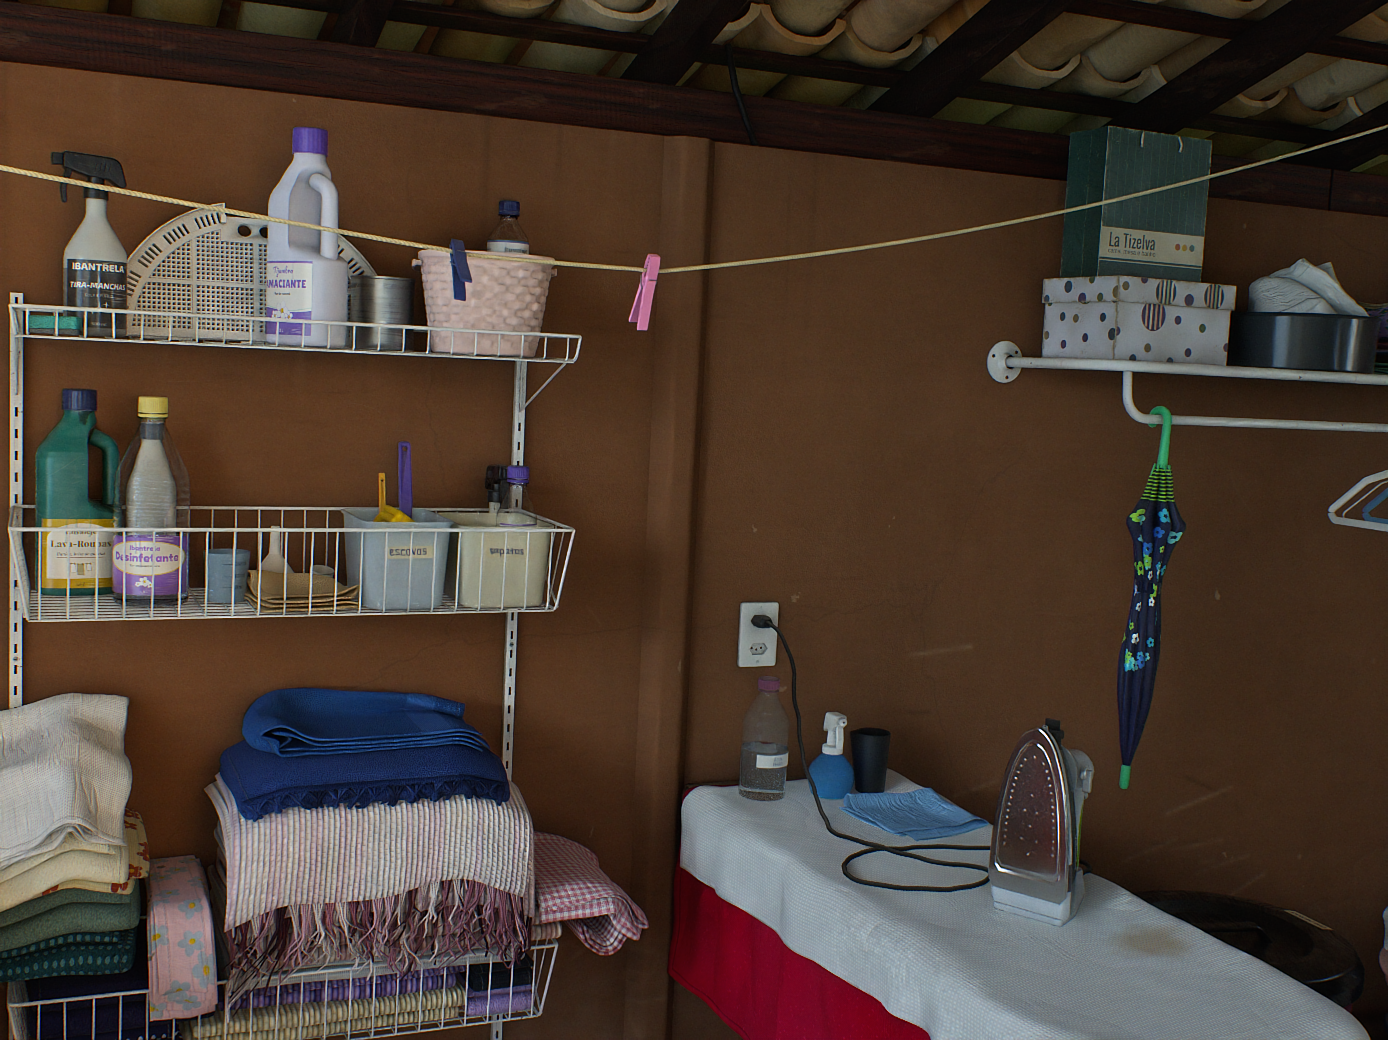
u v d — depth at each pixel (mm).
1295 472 3222
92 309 1984
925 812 2565
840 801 2637
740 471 2711
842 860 2317
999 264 2874
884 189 2760
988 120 3157
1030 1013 1782
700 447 2675
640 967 2722
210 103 2294
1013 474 2941
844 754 2863
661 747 2679
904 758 2917
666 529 2637
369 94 2444
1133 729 2702
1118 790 3132
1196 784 3213
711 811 2558
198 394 2335
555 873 2403
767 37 2734
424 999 2296
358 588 2213
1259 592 3221
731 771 2773
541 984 2673
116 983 2128
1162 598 3120
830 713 2656
